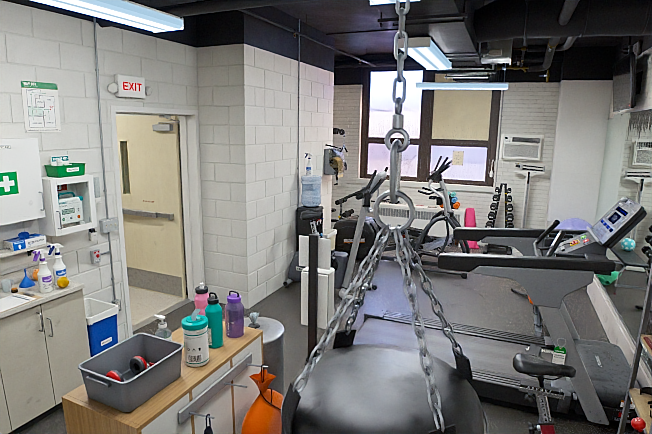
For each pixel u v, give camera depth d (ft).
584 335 14.082
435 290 18.112
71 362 9.856
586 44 20.174
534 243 11.502
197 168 15.469
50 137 10.309
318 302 7.048
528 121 23.217
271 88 15.960
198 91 15.123
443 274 20.159
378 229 21.999
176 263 16.555
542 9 10.156
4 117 9.246
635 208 9.141
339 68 26.888
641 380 10.270
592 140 21.302
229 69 14.472
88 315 11.588
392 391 2.286
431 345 12.057
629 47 14.366
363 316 15.482
